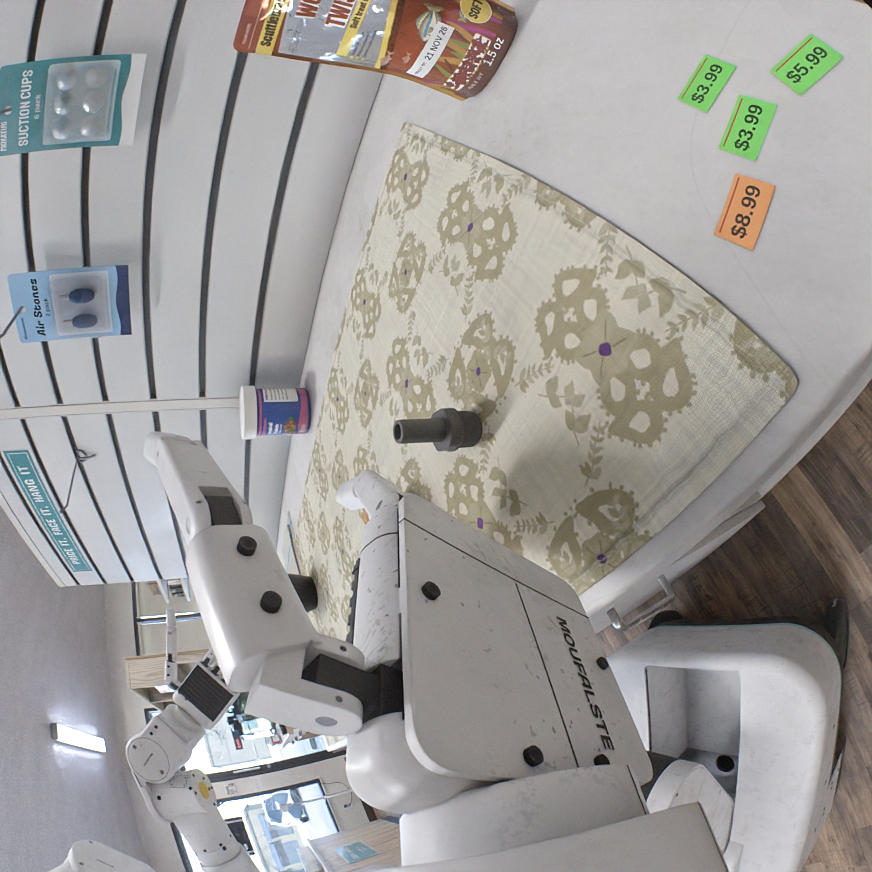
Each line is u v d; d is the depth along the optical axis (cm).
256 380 58.8
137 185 32.1
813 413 9.0
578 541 17.6
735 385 11.1
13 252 28.7
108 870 25.7
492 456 22.7
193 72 25.9
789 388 9.5
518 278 19.9
